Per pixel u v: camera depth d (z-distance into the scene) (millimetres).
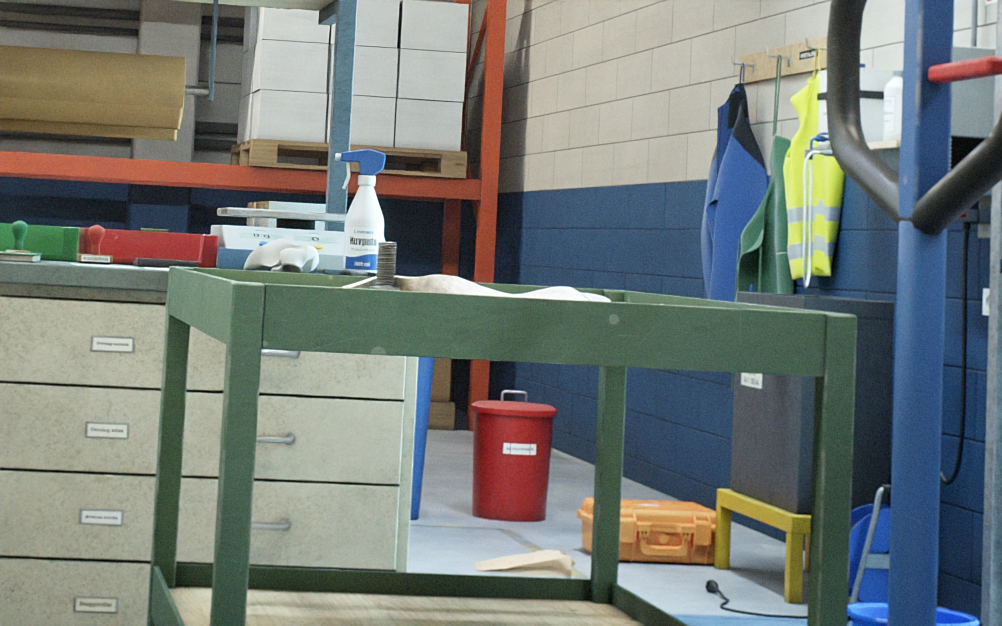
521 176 12900
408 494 4084
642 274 10342
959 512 6800
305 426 4055
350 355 4077
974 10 6843
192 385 4034
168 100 4937
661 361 2015
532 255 12500
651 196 10274
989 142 1554
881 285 7522
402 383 4085
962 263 6691
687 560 7509
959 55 6675
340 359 4074
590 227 11305
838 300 6918
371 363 4081
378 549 4052
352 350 1979
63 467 3990
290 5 5215
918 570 1651
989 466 6370
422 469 8345
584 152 11525
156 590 2604
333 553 4041
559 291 2364
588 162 11432
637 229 10472
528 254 12597
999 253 6406
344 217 4588
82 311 4020
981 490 6660
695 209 9606
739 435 7410
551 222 12118
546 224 12227
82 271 4012
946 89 1688
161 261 4234
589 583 2763
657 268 10103
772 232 8419
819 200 7988
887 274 7478
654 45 10394
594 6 11526
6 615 3954
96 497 3993
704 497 9221
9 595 3958
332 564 4039
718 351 2023
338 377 4071
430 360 8361
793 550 6787
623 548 7479
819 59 8064
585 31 11674
